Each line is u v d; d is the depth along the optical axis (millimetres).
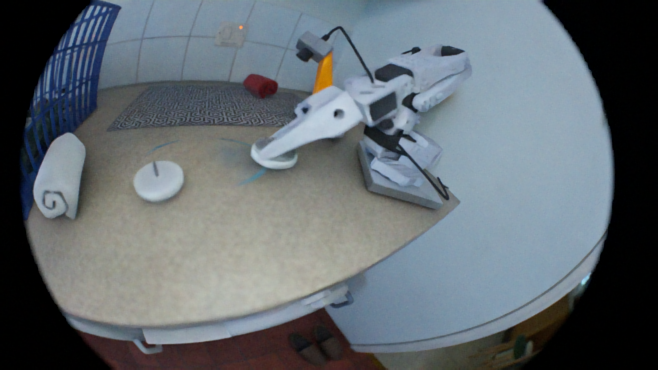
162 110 236
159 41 264
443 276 346
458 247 325
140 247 84
